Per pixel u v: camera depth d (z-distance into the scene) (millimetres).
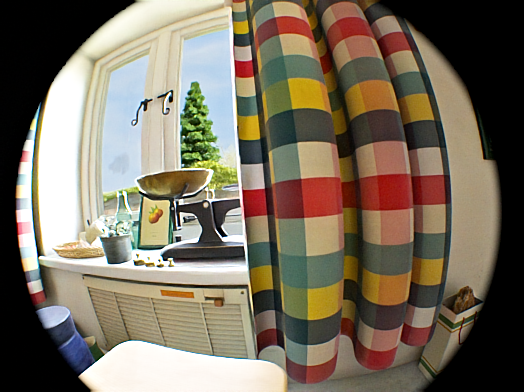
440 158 216
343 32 209
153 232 610
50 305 520
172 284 405
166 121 653
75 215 675
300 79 214
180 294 391
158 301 404
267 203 331
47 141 507
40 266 508
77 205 689
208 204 449
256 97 324
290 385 391
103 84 690
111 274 407
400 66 221
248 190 329
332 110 321
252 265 329
